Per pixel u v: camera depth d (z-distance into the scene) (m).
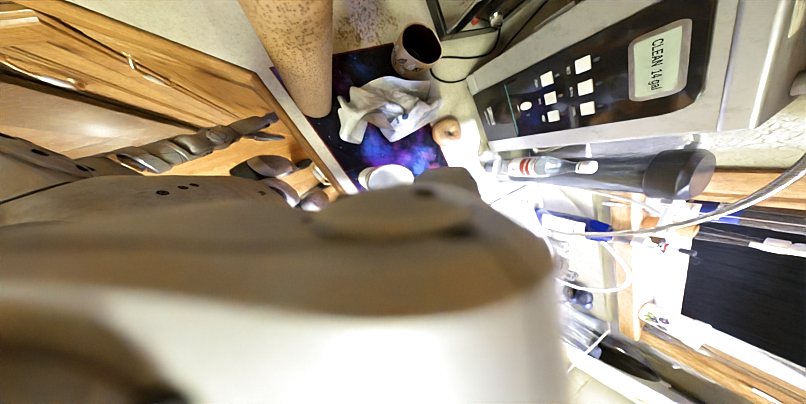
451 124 0.406
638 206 0.395
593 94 0.257
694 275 0.510
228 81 0.344
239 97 0.461
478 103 0.419
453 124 0.408
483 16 0.334
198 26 0.261
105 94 0.431
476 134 0.468
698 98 0.195
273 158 0.559
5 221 0.108
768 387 0.449
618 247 0.483
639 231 0.302
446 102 0.420
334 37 0.320
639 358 0.604
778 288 0.404
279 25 0.114
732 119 0.188
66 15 0.229
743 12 0.156
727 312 0.500
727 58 0.173
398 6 0.344
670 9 0.178
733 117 0.187
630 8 0.198
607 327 0.732
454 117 0.436
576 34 0.240
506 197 0.540
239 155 1.039
